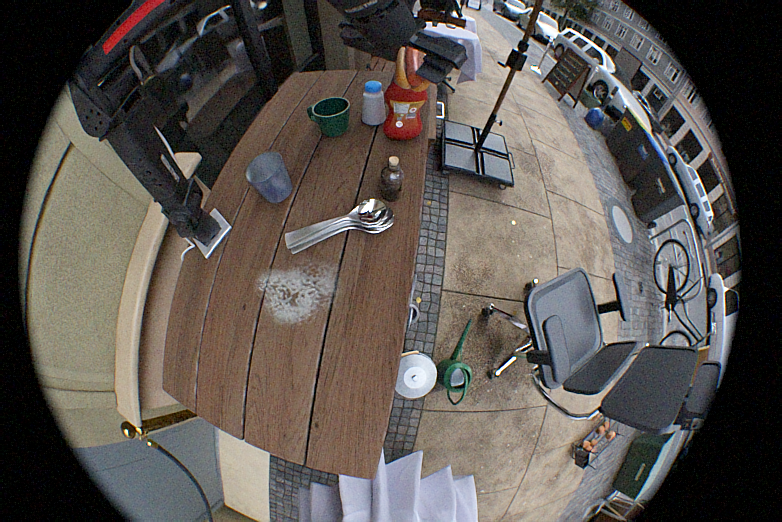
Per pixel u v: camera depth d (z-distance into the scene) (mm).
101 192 169
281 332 350
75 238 116
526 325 1071
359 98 536
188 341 334
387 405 316
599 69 1958
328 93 549
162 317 374
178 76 1009
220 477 826
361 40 183
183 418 526
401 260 389
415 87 228
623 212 1557
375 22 116
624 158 1790
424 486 595
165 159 195
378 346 346
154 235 311
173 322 344
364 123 498
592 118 1931
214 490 710
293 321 356
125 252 265
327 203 424
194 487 538
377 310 364
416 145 473
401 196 429
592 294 812
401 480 584
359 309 364
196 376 315
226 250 394
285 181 393
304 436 294
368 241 400
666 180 879
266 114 527
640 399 255
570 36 2331
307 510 518
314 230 371
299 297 368
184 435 673
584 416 431
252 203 426
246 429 289
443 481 574
